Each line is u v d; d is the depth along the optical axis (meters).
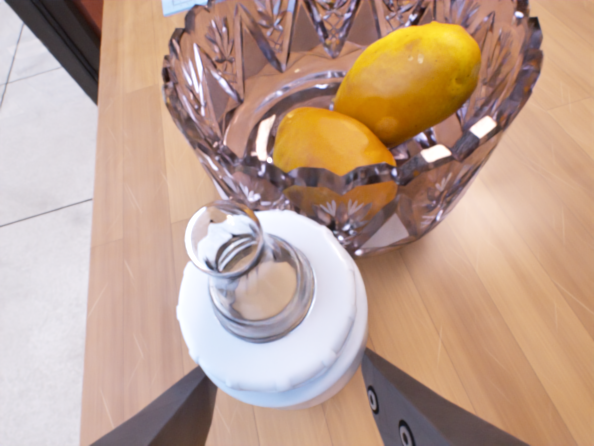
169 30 0.405
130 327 0.230
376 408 0.099
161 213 0.273
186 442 0.085
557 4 0.330
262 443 0.186
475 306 0.206
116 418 0.203
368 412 0.187
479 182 0.247
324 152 0.161
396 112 0.178
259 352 0.073
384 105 0.179
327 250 0.082
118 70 0.379
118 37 0.413
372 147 0.164
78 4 0.768
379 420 0.098
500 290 0.208
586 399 0.176
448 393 0.186
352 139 0.164
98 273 0.254
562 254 0.213
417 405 0.078
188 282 0.083
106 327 0.232
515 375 0.185
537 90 0.281
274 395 0.082
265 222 0.089
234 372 0.072
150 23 0.419
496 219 0.231
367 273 0.225
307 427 0.187
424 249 0.228
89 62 0.844
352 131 0.167
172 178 0.290
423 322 0.205
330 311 0.075
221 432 0.192
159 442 0.072
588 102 0.268
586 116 0.262
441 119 0.184
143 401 0.206
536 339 0.192
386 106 0.178
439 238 0.230
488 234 0.227
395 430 0.088
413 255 0.227
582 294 0.201
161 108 0.337
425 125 0.184
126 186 0.293
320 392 0.082
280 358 0.072
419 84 0.166
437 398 0.080
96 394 0.211
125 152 0.313
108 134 0.329
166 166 0.298
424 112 0.176
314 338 0.073
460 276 0.216
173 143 0.310
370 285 0.221
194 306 0.080
